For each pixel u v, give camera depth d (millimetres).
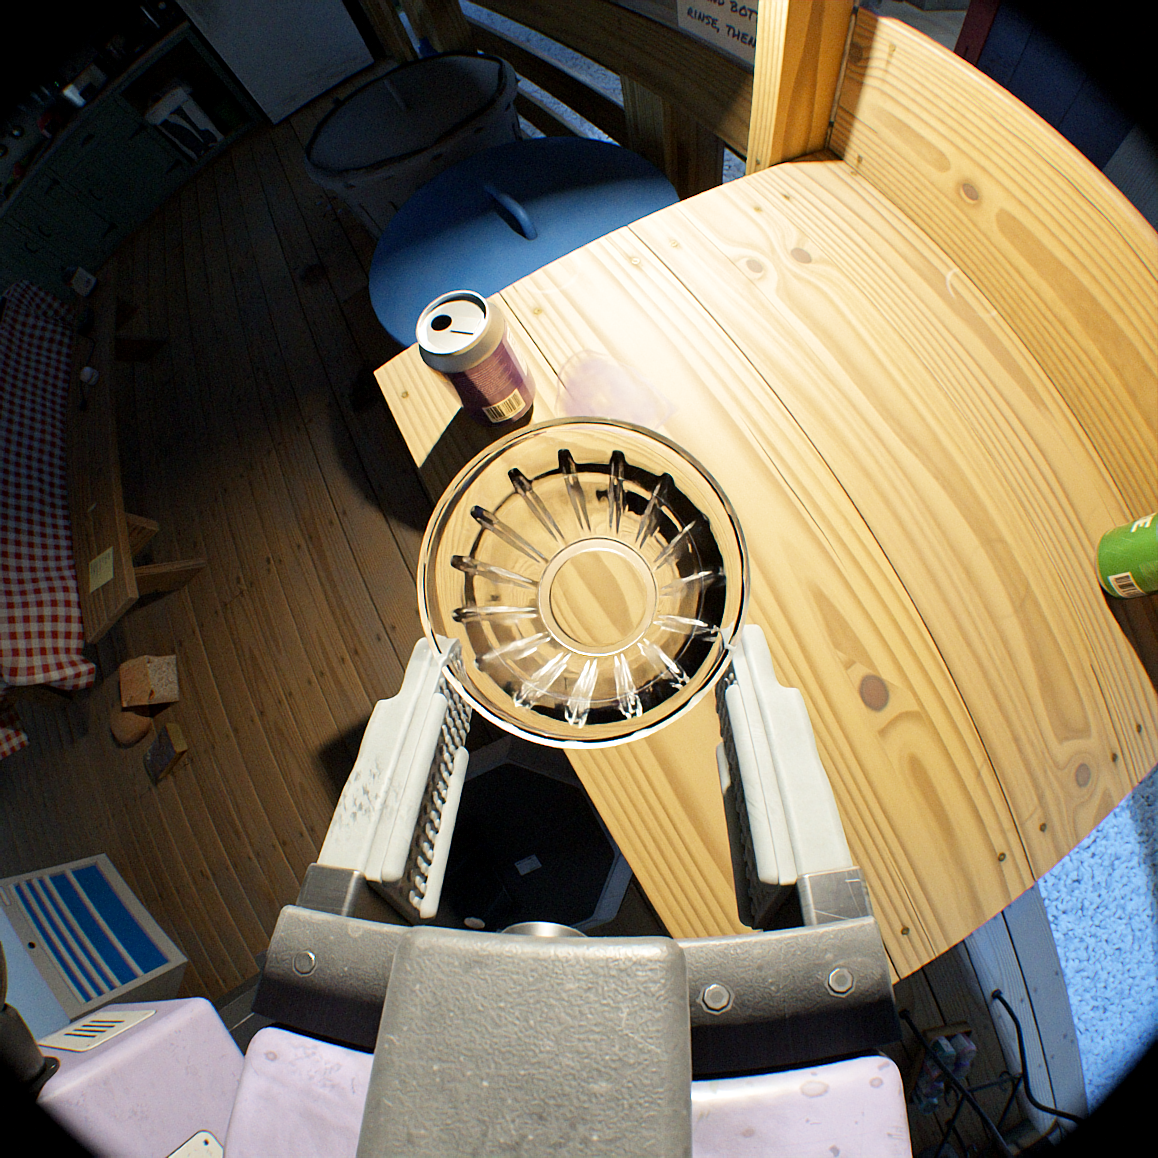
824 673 362
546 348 440
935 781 332
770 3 247
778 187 422
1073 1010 843
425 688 122
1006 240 300
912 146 319
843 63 305
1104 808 289
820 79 323
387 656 1411
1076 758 304
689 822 366
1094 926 892
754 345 405
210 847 1458
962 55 752
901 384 376
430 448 447
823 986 53
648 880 365
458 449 441
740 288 414
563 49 1714
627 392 419
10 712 1259
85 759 1648
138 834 1537
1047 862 296
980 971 966
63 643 1124
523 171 725
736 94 466
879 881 329
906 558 360
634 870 368
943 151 293
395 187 896
